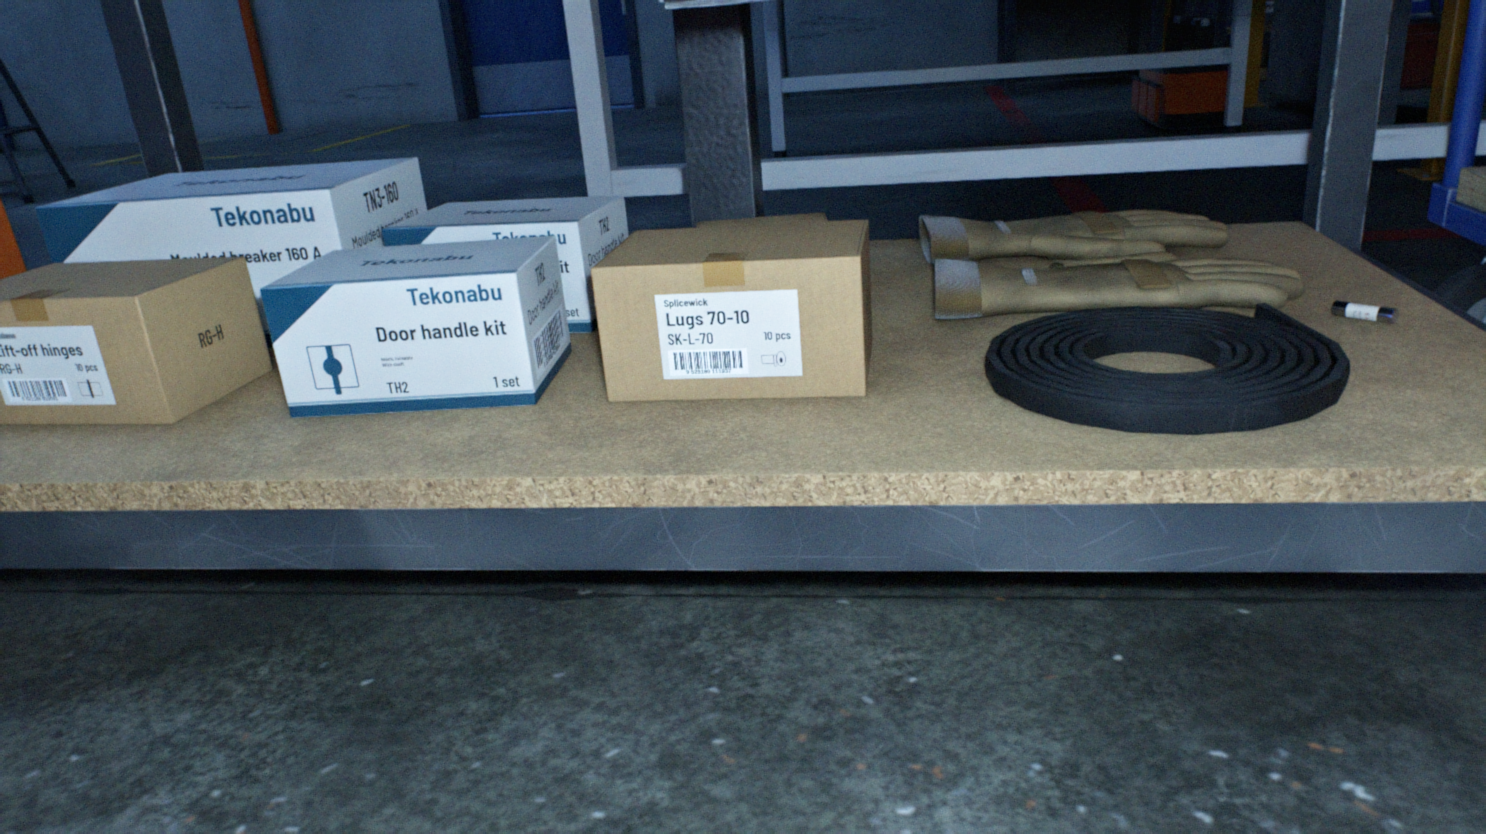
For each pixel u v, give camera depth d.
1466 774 0.596
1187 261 0.802
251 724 0.727
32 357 0.699
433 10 5.117
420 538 0.600
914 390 0.652
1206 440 0.550
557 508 0.581
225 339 0.746
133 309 0.670
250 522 0.612
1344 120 0.924
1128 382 0.595
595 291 0.648
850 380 0.646
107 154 5.031
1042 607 0.788
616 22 5.128
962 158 1.447
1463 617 0.736
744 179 1.067
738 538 0.572
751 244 0.671
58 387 0.703
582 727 0.696
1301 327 0.661
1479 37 1.057
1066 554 0.548
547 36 5.197
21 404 0.715
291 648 0.814
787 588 0.841
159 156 1.090
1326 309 0.740
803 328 0.639
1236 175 2.339
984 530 0.550
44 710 0.762
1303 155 1.375
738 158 1.060
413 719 0.718
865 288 0.665
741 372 0.654
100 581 0.942
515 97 5.326
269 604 0.880
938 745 0.653
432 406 0.683
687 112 1.051
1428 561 0.523
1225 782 0.605
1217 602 0.776
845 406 0.636
